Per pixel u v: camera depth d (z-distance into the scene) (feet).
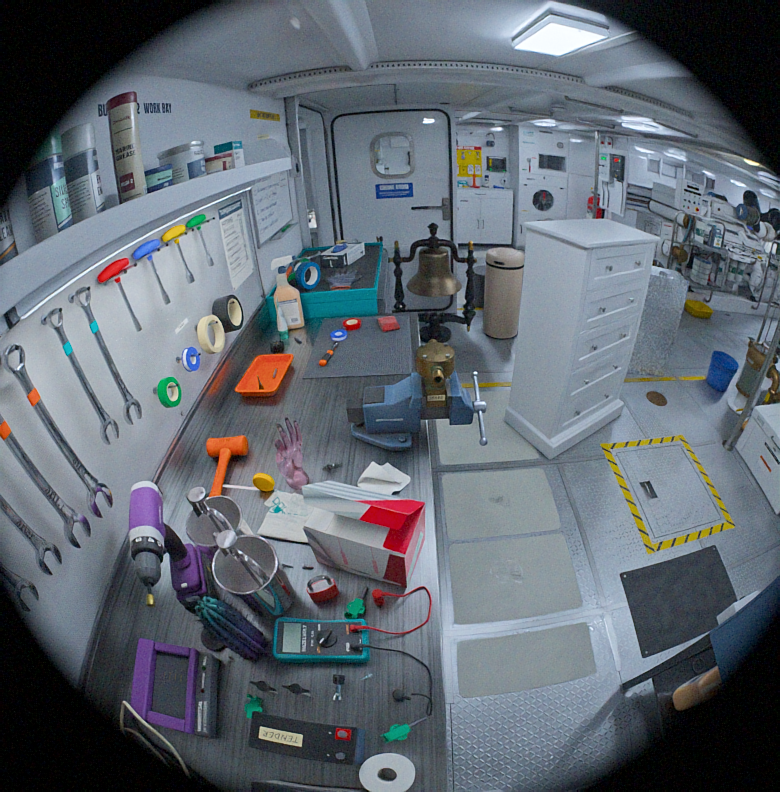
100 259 1.281
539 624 4.319
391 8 1.720
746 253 10.692
